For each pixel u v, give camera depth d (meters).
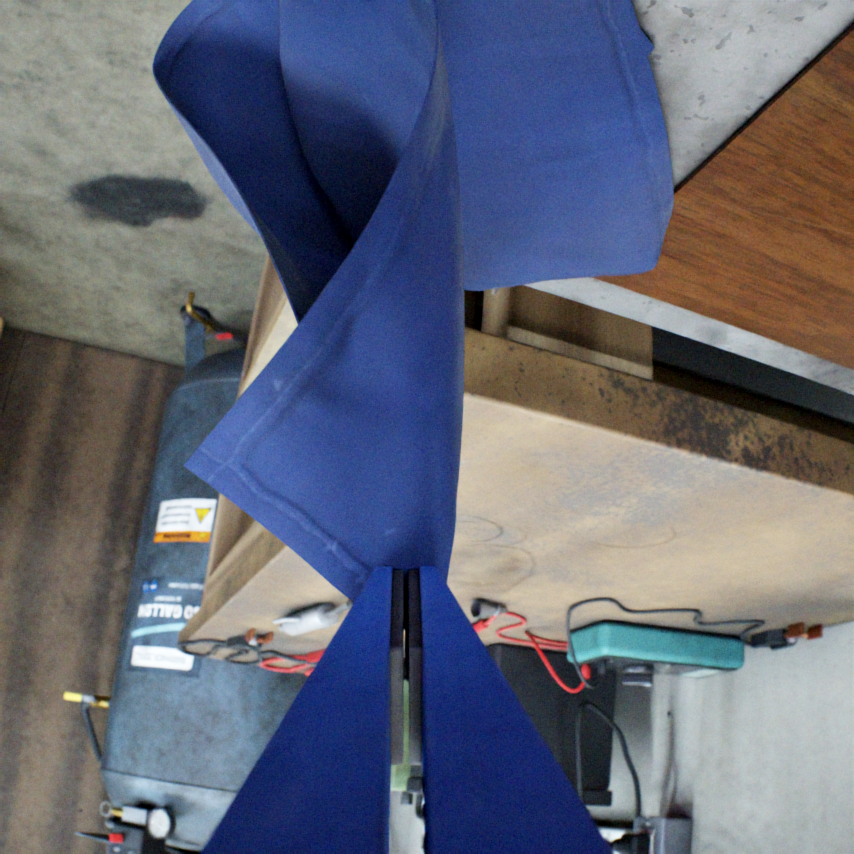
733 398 0.581
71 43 1.385
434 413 0.155
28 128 1.601
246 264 2.018
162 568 1.801
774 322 0.329
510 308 0.460
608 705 1.071
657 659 0.872
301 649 1.266
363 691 0.116
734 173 0.254
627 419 0.456
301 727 0.106
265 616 1.041
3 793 2.002
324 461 0.156
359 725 0.107
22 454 2.301
